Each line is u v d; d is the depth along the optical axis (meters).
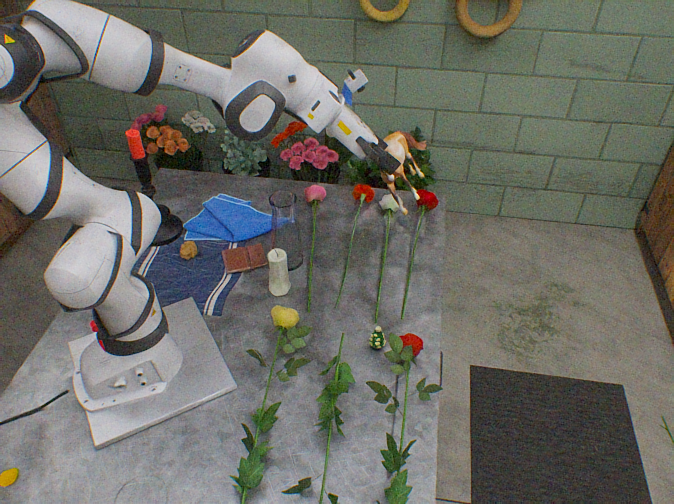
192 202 1.681
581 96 2.555
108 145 3.182
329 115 0.969
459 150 2.839
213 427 1.132
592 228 2.990
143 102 2.957
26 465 1.074
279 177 3.136
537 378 2.286
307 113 0.994
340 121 1.024
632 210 2.904
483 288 2.668
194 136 2.962
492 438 2.093
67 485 1.045
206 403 1.173
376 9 2.381
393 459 1.033
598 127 2.640
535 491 1.943
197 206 1.667
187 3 2.571
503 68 2.529
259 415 1.130
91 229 0.957
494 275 2.732
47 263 2.807
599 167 2.775
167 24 2.652
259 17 2.559
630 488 1.951
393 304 1.376
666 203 2.600
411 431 1.124
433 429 1.127
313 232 1.554
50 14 0.845
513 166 2.849
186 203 1.678
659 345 2.414
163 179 1.770
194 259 1.496
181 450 1.096
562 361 2.354
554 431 2.113
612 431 2.111
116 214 0.981
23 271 2.765
